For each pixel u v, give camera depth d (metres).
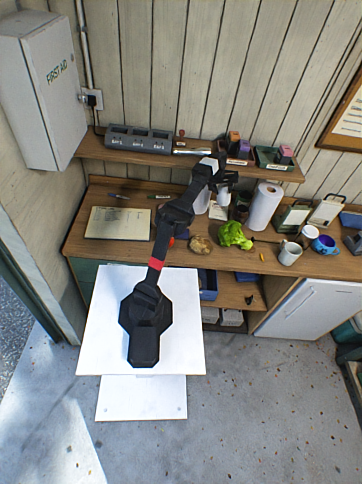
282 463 1.437
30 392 1.512
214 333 1.874
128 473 1.336
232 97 1.077
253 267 1.187
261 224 1.307
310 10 0.860
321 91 1.050
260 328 1.751
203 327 1.853
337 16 0.870
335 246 1.256
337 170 1.335
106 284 1.032
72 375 1.594
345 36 0.911
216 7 0.862
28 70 0.626
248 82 1.032
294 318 1.591
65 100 0.805
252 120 1.149
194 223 1.327
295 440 1.513
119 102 1.106
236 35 0.918
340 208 1.306
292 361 1.810
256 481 1.375
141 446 1.412
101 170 1.379
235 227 1.140
